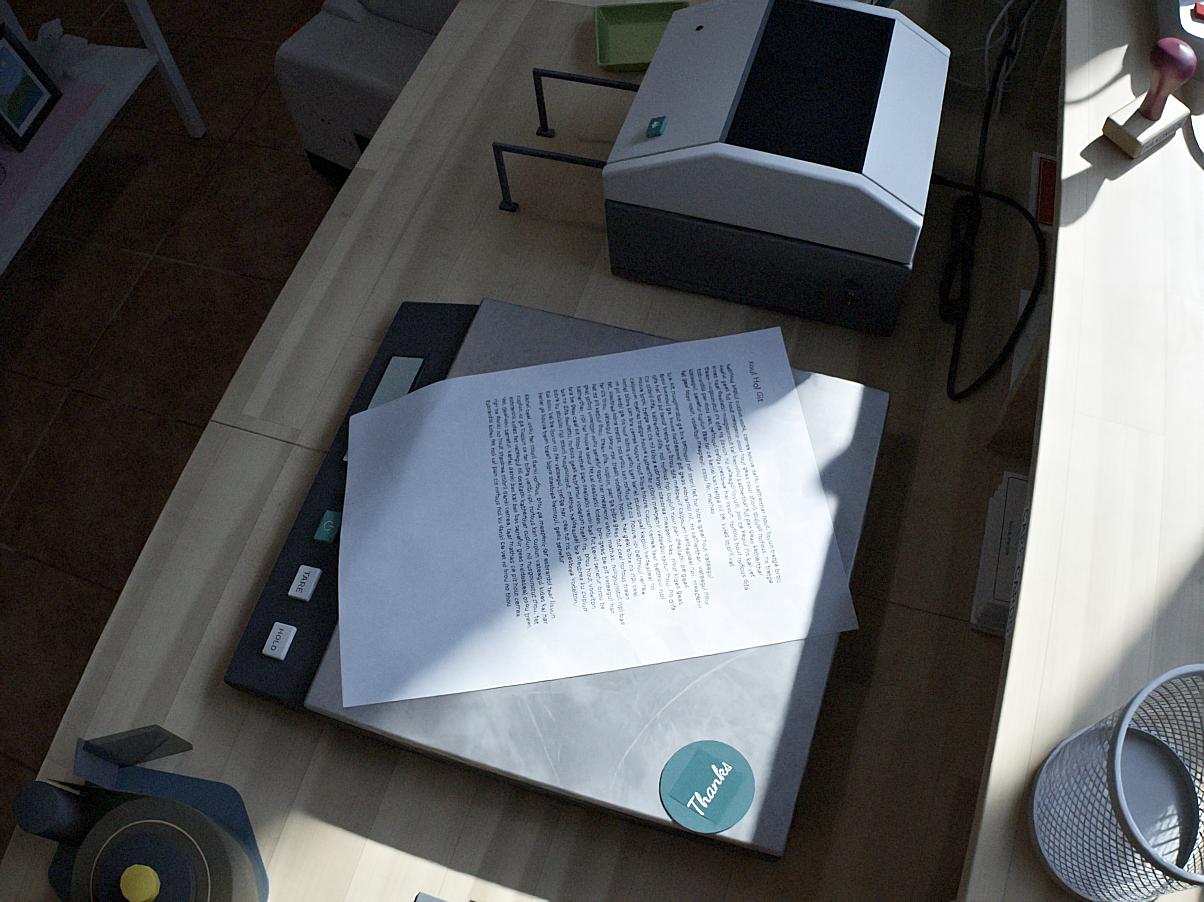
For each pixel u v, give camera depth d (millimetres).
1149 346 521
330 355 738
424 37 1693
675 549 602
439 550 610
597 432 643
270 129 2144
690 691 562
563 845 566
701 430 640
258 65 2258
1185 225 561
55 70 1877
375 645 582
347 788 587
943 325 725
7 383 1855
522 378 665
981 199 782
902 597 628
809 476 621
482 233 786
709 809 528
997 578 581
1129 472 485
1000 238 762
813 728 548
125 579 1640
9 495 1732
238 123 2162
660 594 589
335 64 1675
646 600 588
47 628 1601
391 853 567
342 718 563
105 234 2027
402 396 676
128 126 2192
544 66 878
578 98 855
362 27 1720
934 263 752
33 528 1695
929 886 542
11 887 557
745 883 550
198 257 1975
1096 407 504
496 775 557
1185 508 474
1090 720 427
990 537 622
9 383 1854
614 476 627
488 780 586
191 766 595
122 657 632
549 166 817
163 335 1884
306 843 571
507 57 887
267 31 2321
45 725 1518
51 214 2074
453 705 564
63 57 1880
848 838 559
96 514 1703
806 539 601
